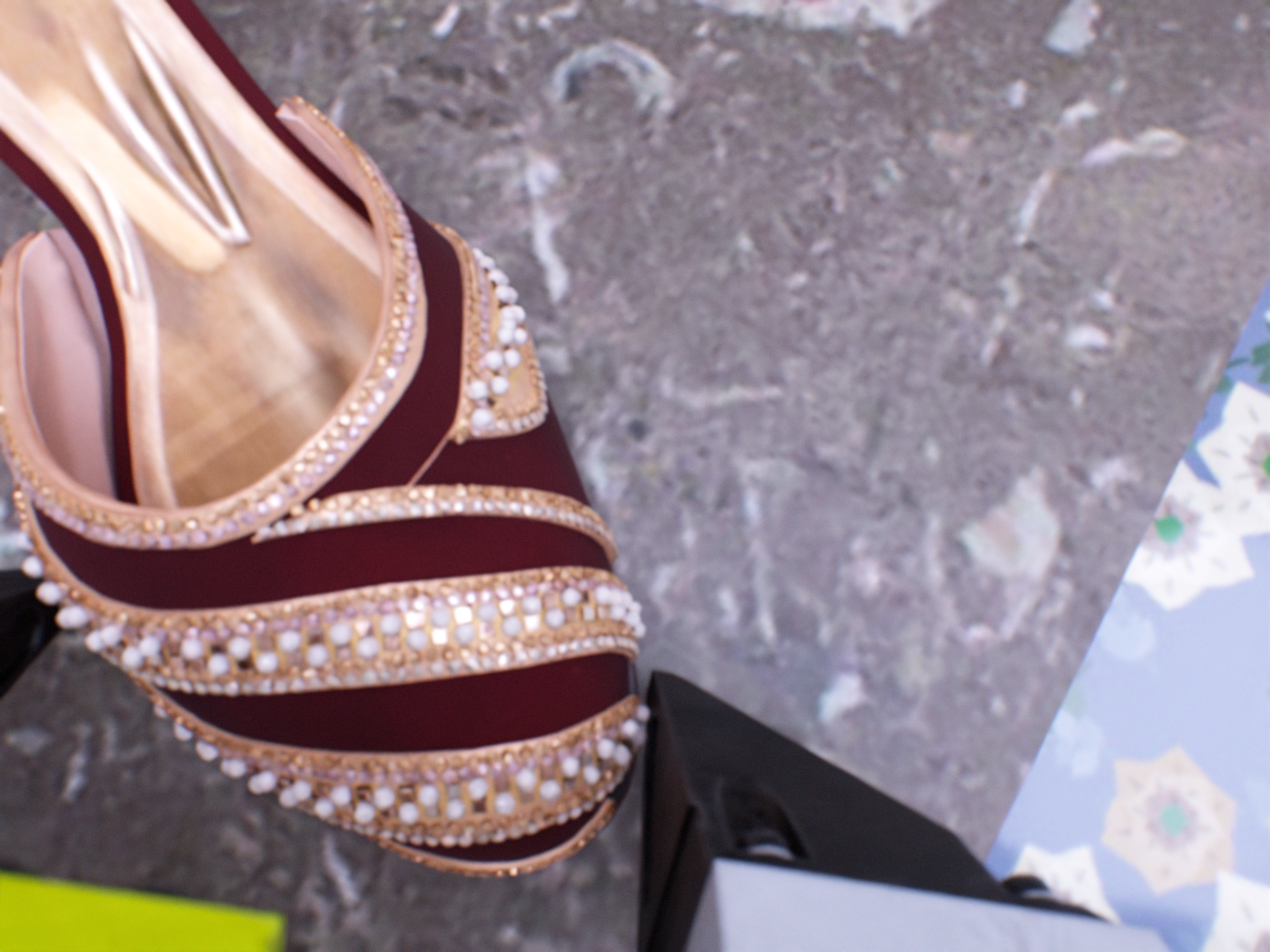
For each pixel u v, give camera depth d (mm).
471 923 141
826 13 181
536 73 177
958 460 160
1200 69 179
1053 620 153
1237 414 165
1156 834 148
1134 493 159
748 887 77
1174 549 159
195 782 146
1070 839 148
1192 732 152
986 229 170
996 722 149
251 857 143
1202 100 177
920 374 163
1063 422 162
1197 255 170
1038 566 156
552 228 169
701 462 159
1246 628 156
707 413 161
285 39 178
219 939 51
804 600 154
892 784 147
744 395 162
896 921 76
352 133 174
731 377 163
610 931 141
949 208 171
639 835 145
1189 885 146
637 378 163
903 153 174
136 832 144
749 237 169
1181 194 172
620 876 143
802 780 107
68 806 145
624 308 166
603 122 175
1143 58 179
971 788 147
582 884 143
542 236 169
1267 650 155
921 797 147
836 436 161
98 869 143
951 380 163
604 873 143
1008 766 148
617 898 143
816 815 97
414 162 172
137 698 149
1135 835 148
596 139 174
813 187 172
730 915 74
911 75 178
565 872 143
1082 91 178
